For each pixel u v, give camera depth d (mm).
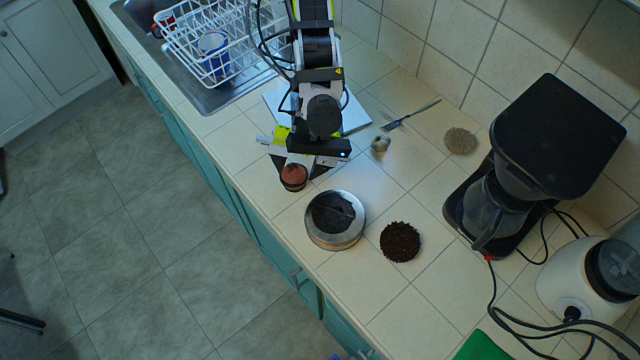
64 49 1773
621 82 566
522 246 751
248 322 1532
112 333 1496
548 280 652
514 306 688
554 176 490
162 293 1592
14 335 1467
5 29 1477
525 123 538
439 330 670
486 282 714
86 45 1843
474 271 726
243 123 924
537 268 726
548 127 535
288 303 1574
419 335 666
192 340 1491
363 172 848
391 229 744
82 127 2089
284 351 1472
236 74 987
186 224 1764
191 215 1789
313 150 664
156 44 1090
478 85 847
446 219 770
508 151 511
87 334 1490
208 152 888
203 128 918
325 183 834
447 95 952
